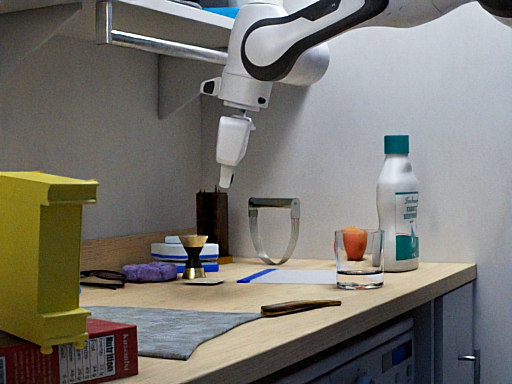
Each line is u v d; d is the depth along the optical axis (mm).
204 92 1647
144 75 1983
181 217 2109
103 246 1815
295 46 1439
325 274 1711
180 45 1567
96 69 1832
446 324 1701
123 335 892
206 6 2185
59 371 829
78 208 829
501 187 1872
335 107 2038
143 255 1939
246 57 1468
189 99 1990
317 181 2059
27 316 813
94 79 1826
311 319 1234
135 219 1946
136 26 1645
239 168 2147
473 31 1895
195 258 1731
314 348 1150
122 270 1701
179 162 2105
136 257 1916
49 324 803
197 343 1052
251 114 2132
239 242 2149
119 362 887
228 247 2018
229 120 1539
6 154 1595
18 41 1441
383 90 1987
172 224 2075
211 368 933
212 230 2065
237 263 2001
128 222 1923
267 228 2116
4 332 861
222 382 943
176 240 1859
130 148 1934
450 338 1726
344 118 2028
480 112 1891
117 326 899
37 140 1670
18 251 821
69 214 822
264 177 2118
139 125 1965
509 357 1864
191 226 2147
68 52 1752
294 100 2083
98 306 1334
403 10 1414
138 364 954
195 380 896
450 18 1917
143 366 944
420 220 1952
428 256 1944
